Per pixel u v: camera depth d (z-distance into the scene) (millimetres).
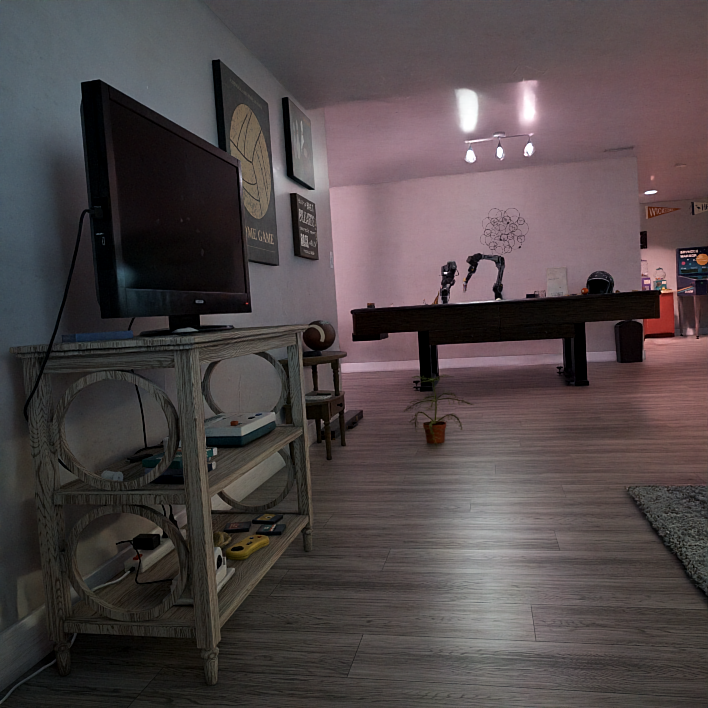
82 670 1442
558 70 3662
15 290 1494
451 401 5150
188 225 1668
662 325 10839
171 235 1575
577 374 5588
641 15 3010
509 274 7715
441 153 6641
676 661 1332
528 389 5569
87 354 1332
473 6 2811
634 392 5021
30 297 1542
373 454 3424
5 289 1463
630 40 3297
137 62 2082
